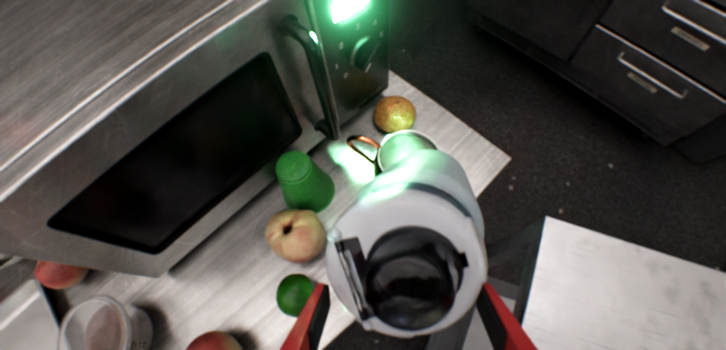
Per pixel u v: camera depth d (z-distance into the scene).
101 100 0.244
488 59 1.740
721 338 0.369
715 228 1.227
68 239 0.287
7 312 0.459
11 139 0.237
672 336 0.379
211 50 0.273
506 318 0.103
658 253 0.430
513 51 1.754
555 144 1.483
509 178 1.432
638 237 1.254
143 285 0.477
